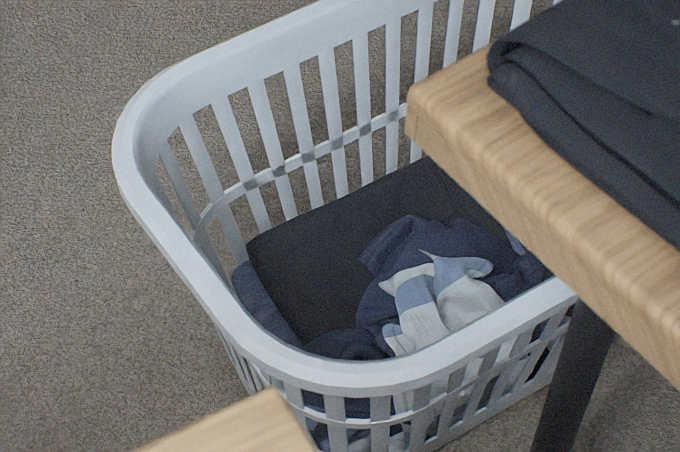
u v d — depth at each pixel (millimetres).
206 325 1547
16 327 1545
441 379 1347
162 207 1156
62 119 1741
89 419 1472
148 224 1151
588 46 755
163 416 1474
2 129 1731
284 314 1416
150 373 1508
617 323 733
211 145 1714
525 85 759
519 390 1424
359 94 1413
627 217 730
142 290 1577
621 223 728
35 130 1730
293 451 621
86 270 1595
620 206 735
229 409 635
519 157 756
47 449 1450
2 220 1640
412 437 1321
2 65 1801
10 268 1596
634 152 731
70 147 1712
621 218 730
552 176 748
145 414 1476
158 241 1144
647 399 1488
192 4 1873
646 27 764
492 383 1439
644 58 755
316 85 1779
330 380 1055
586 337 1078
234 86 1300
